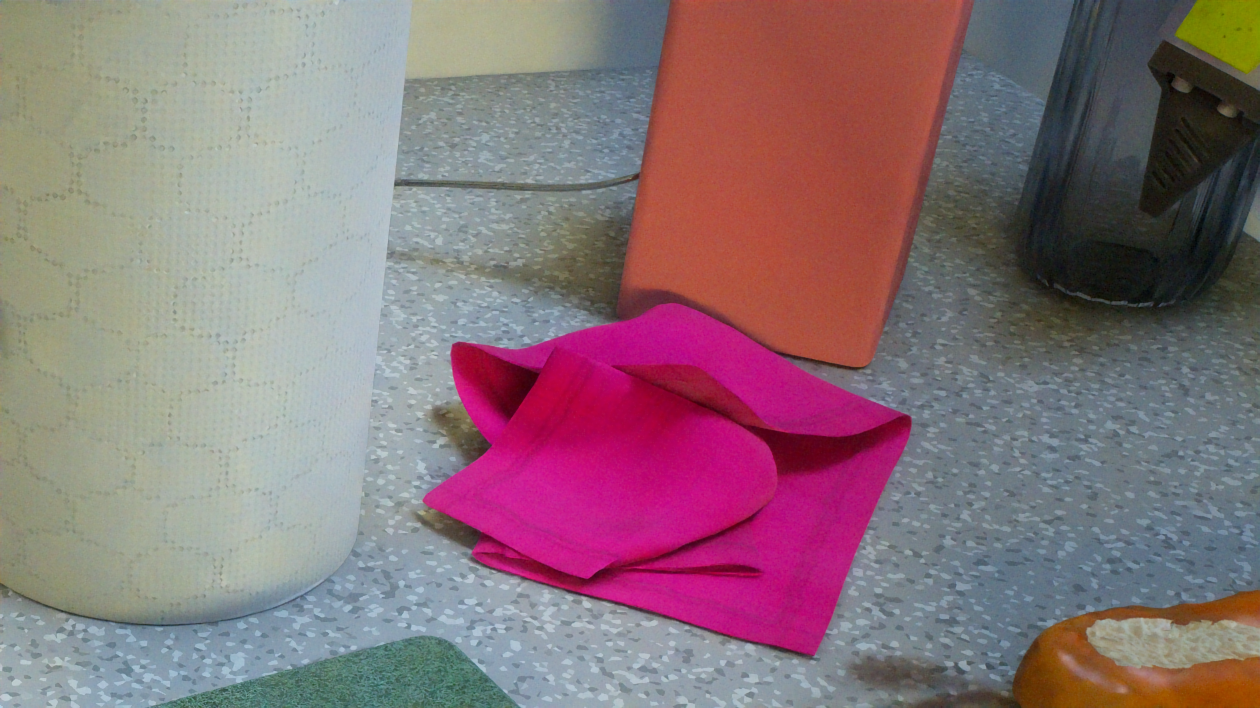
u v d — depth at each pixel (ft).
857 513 1.903
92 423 1.655
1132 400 2.094
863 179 2.042
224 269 1.576
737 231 2.119
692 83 2.067
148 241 1.561
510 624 1.756
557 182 2.542
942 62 1.967
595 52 2.874
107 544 1.711
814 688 1.687
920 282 2.316
